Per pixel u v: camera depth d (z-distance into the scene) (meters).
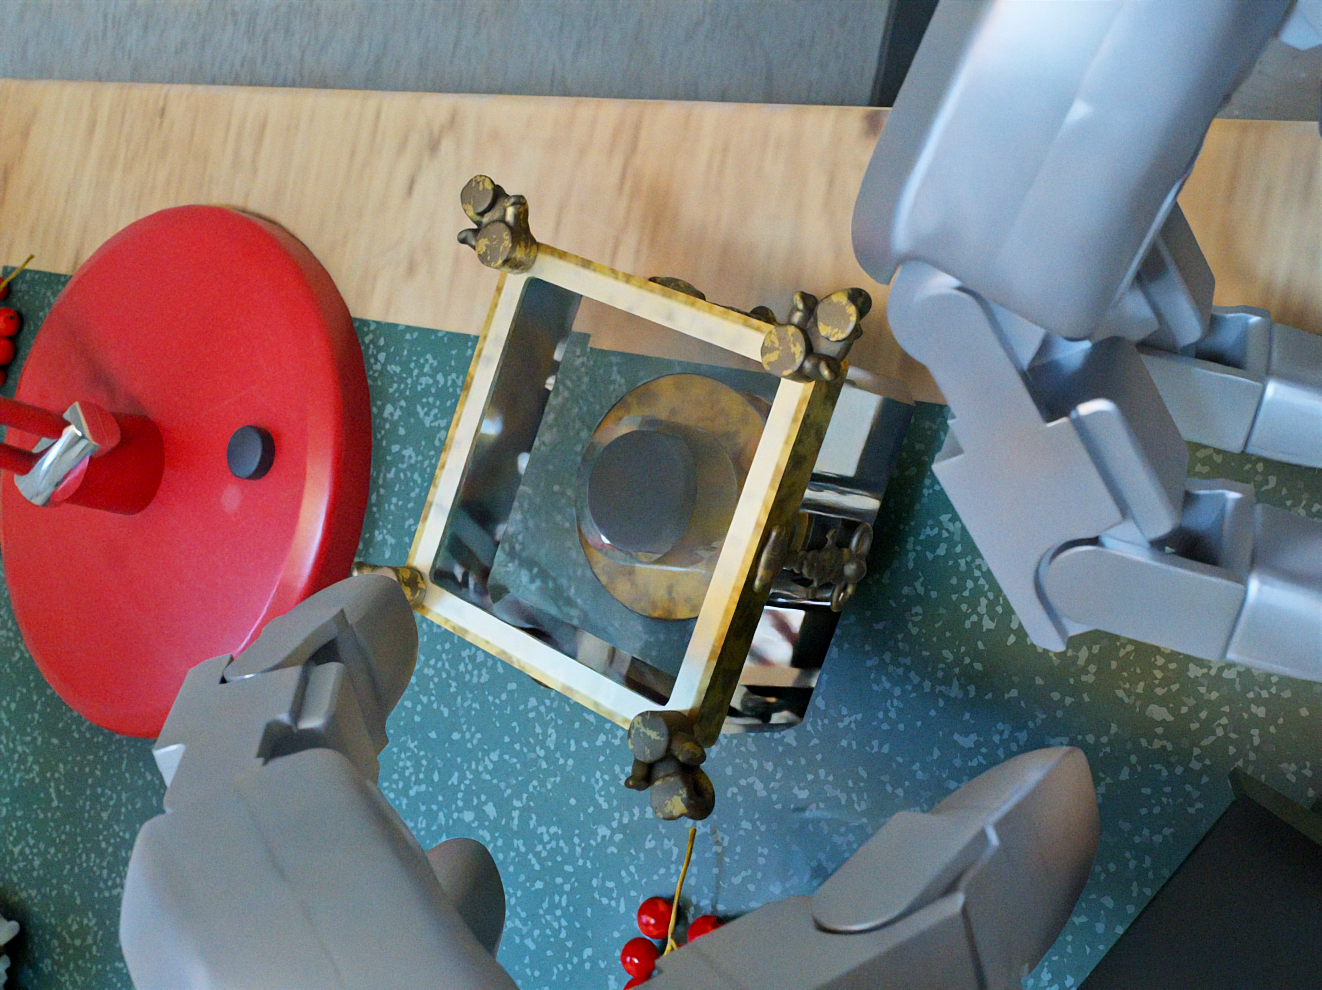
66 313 0.600
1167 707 0.377
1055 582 0.260
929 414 0.418
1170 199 0.229
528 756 0.481
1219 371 0.297
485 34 0.930
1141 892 0.376
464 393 0.392
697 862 0.445
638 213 0.478
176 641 0.546
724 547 0.349
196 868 0.223
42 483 0.541
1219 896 0.301
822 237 0.442
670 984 0.224
